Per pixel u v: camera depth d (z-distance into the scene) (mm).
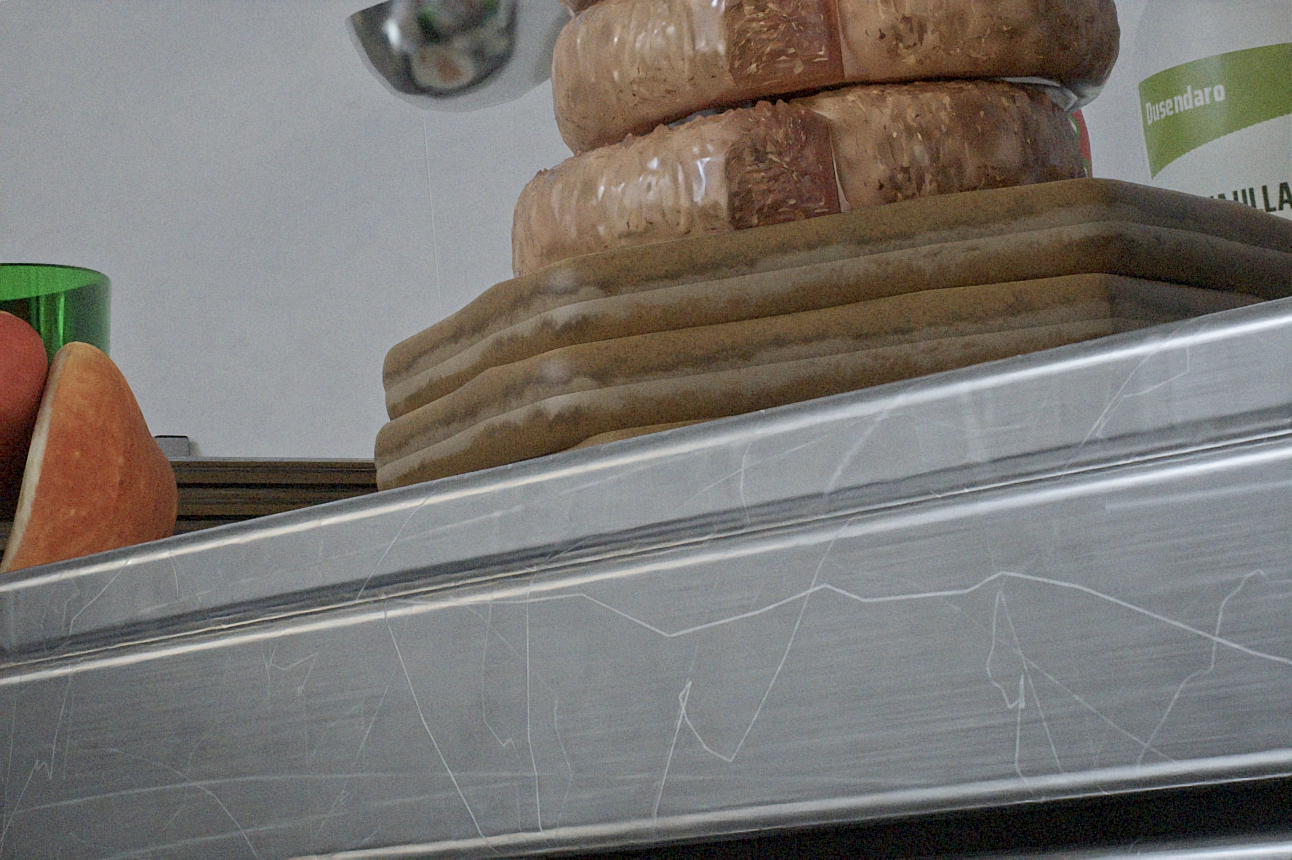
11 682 415
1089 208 636
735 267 638
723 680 334
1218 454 297
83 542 515
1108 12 701
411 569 366
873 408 323
